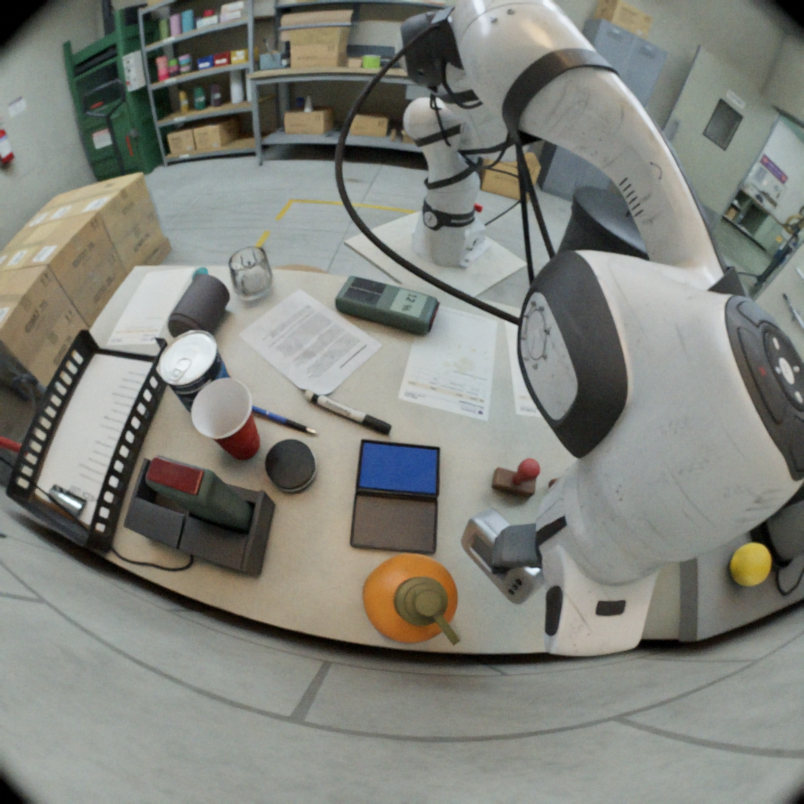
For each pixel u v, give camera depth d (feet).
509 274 2.715
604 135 0.577
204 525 1.169
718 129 5.554
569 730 0.458
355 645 1.501
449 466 1.639
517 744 0.423
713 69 3.496
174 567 1.230
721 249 10.868
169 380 1.268
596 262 0.484
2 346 2.389
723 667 0.586
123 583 1.097
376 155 8.603
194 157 7.955
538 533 0.696
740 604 0.945
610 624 0.525
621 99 0.476
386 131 7.675
